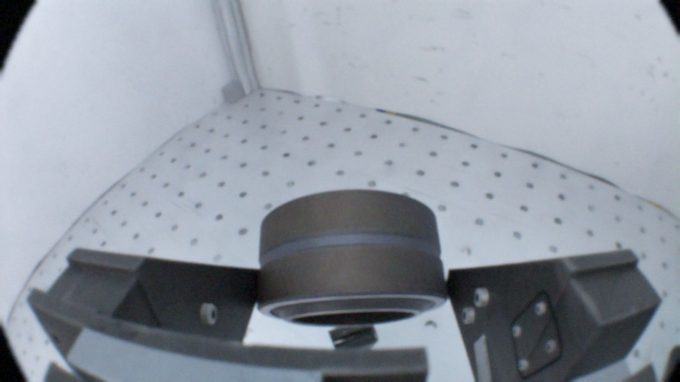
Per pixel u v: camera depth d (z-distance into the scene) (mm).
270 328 321
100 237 437
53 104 367
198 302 84
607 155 398
